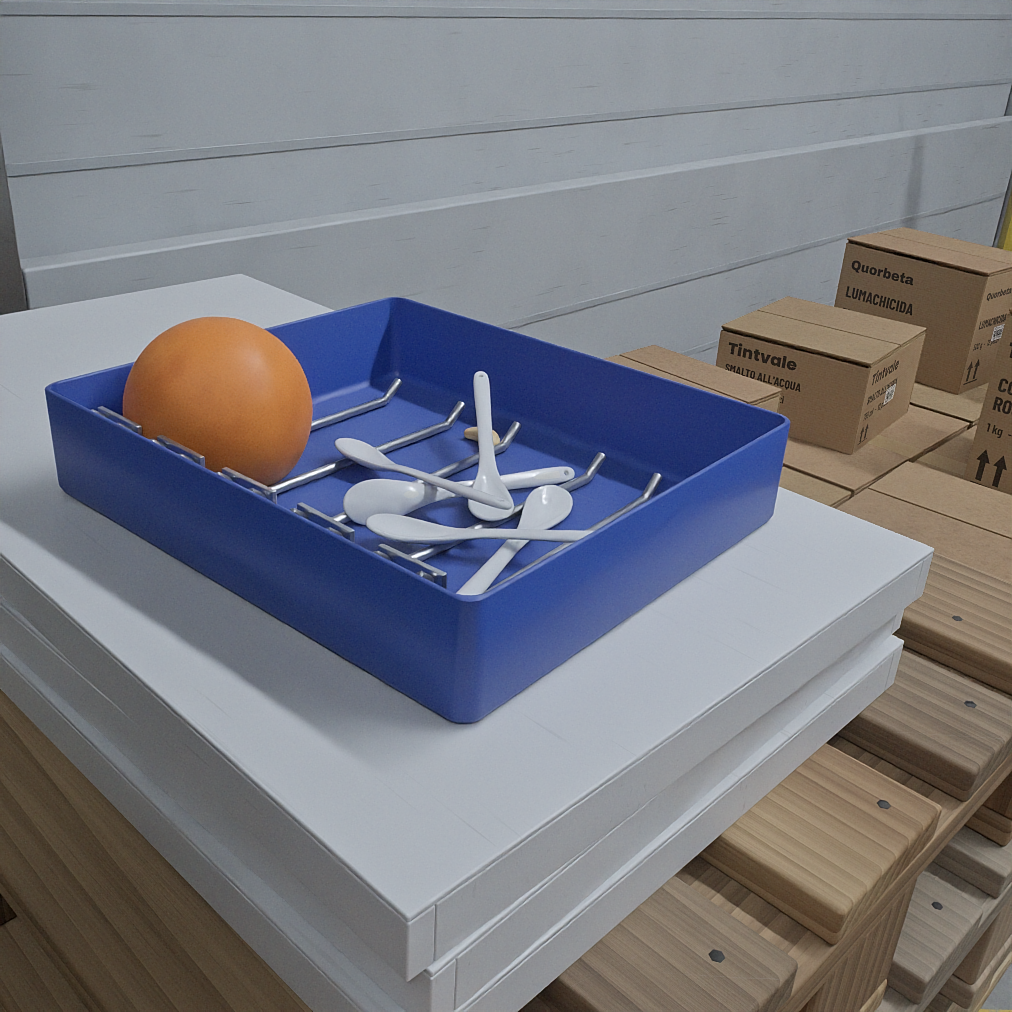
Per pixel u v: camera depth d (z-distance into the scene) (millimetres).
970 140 2635
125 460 523
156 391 543
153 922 444
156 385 544
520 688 440
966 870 707
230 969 425
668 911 463
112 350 787
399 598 418
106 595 496
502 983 397
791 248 2187
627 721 433
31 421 666
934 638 677
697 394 605
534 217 1606
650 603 514
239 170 1287
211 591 503
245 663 455
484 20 1477
